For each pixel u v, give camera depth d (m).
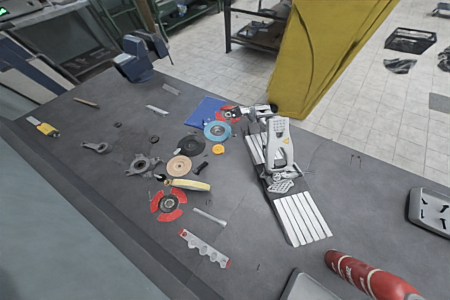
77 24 2.110
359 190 0.468
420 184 0.473
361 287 0.270
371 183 0.478
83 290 0.225
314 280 0.337
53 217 0.324
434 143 1.544
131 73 0.715
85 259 0.275
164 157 0.544
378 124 1.684
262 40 2.271
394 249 0.390
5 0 1.383
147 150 0.560
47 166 0.460
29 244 0.242
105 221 0.378
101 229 0.369
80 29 2.159
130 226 0.405
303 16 0.868
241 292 0.355
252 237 0.411
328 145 0.553
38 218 0.299
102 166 0.531
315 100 1.425
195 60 2.423
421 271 0.367
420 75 2.098
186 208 0.453
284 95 1.475
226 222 0.420
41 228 0.282
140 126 0.620
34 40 1.892
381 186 0.473
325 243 0.400
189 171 0.514
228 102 0.679
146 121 0.633
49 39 1.983
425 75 2.095
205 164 0.504
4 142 0.503
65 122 0.641
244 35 2.300
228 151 0.550
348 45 0.943
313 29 0.915
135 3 2.172
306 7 0.829
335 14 0.829
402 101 1.854
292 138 0.572
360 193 0.463
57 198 0.392
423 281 0.357
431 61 2.256
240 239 0.409
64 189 0.422
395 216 0.429
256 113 0.381
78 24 2.118
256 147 0.510
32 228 0.271
